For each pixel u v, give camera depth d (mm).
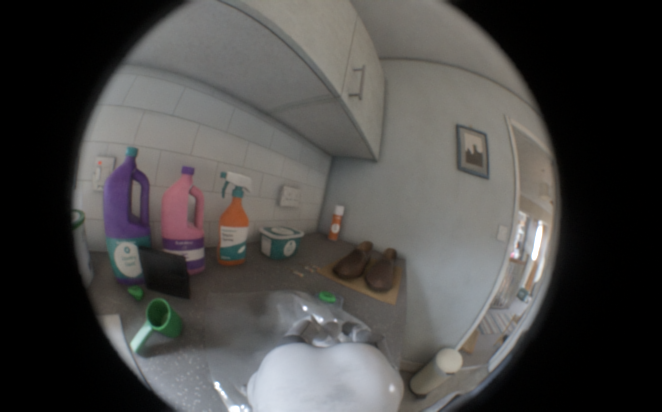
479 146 477
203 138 342
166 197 205
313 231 1017
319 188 963
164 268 163
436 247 654
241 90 336
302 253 610
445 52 366
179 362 60
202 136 337
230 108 380
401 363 604
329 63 259
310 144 786
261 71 255
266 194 619
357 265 487
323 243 811
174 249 224
